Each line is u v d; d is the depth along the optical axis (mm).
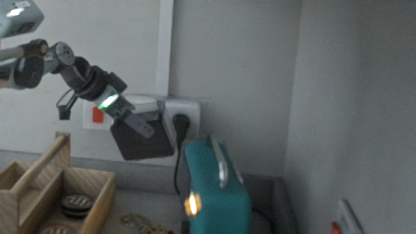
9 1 1014
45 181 1277
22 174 1288
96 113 1265
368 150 672
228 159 1096
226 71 1233
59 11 1277
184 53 1242
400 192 562
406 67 569
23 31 1025
